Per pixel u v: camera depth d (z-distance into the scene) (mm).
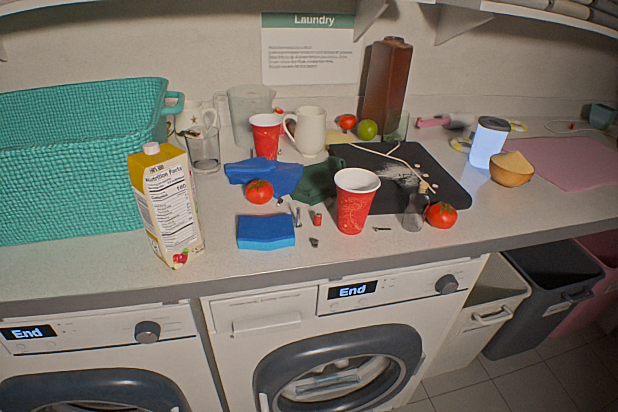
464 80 1119
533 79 1174
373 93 957
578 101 1262
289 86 1004
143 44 844
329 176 771
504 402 1206
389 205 650
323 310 677
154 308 569
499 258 1175
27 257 530
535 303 1088
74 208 532
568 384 1251
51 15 742
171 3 802
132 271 521
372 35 965
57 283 489
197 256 551
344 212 583
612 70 1224
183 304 580
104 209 550
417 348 801
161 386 680
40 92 678
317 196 707
